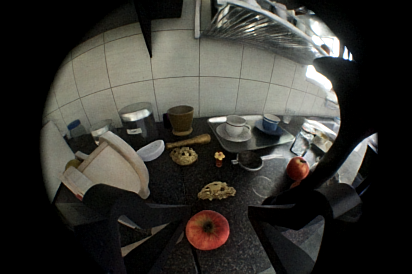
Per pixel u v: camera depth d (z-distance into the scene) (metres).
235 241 0.155
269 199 0.141
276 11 0.133
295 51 0.295
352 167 0.276
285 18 0.139
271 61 0.440
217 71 0.435
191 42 0.335
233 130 0.374
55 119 0.275
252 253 0.135
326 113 0.827
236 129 0.368
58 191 0.142
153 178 0.257
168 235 0.054
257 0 0.224
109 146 0.115
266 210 0.055
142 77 0.371
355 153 0.364
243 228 0.174
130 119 0.284
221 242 0.123
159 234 0.053
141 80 0.377
